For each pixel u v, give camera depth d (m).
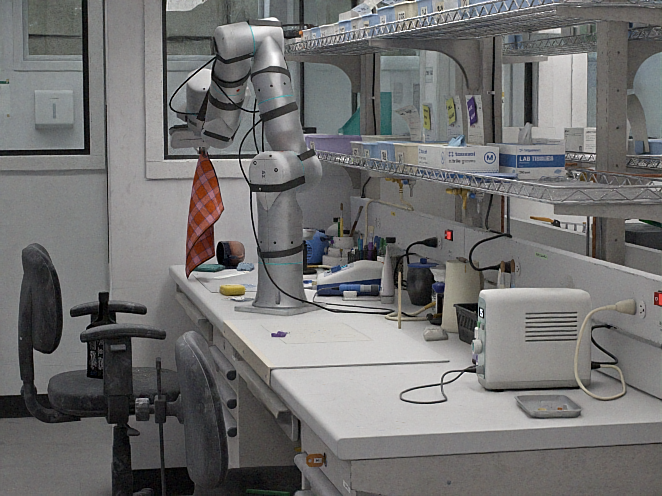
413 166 3.523
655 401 2.857
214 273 5.006
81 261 6.740
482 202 3.990
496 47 3.956
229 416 4.188
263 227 4.078
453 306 3.595
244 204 5.350
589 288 3.161
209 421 3.211
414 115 4.207
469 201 4.012
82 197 6.714
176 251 5.316
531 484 2.642
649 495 2.691
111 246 5.268
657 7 2.676
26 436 6.363
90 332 4.397
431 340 3.589
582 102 5.563
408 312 4.081
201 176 4.787
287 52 5.091
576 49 4.812
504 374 2.951
